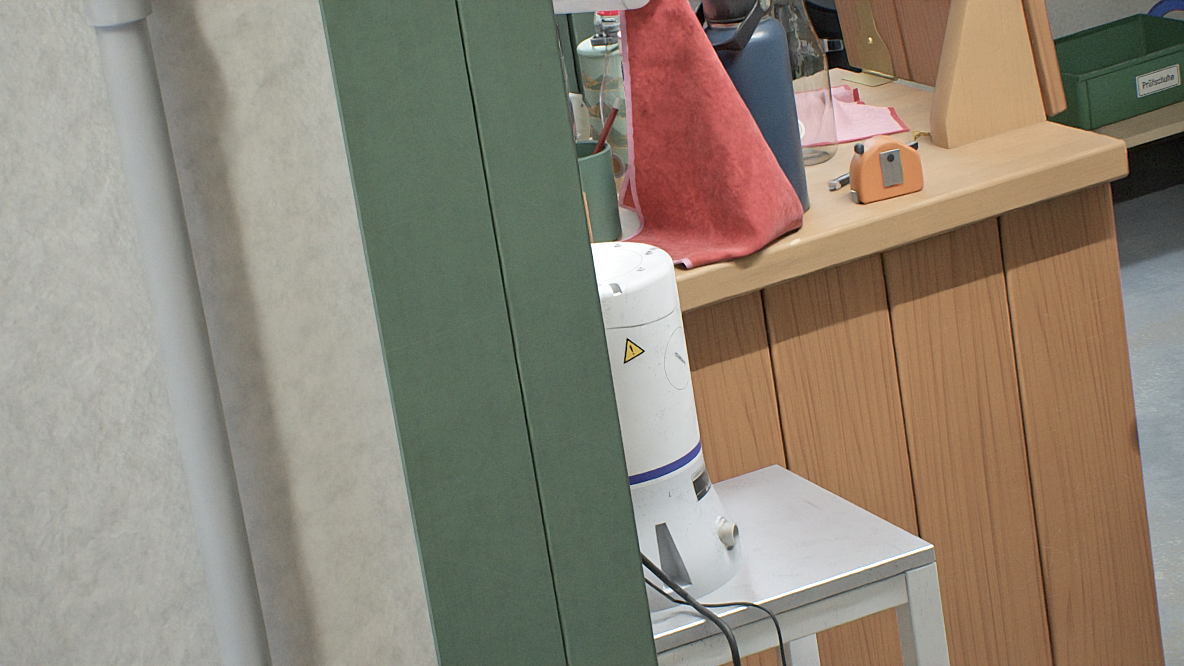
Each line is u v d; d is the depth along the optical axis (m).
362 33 1.114
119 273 1.095
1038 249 3.698
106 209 1.089
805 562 3.072
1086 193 3.712
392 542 1.159
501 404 1.164
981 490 3.727
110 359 1.100
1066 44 6.801
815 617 3.031
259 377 1.124
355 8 1.111
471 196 1.143
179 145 1.096
